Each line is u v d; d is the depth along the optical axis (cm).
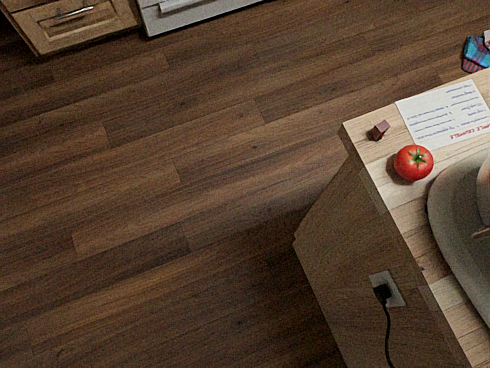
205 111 170.7
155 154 164.3
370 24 186.0
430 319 66.9
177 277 149.8
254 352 142.6
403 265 69.0
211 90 173.8
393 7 189.2
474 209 61.0
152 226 155.3
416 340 75.5
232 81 175.3
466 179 62.4
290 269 151.6
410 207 64.6
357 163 69.1
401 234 63.4
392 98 174.6
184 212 157.3
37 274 149.0
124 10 158.2
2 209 156.0
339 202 87.6
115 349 141.9
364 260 86.1
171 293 148.0
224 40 181.6
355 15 187.4
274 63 178.5
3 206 156.3
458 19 188.0
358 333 111.8
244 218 157.1
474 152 67.8
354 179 75.4
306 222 121.2
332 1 189.5
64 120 167.9
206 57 178.7
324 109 172.2
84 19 154.7
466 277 58.6
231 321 145.6
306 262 141.9
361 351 115.7
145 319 145.1
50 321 144.2
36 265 149.9
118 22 162.5
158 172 162.0
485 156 64.0
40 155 163.0
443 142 68.1
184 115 169.9
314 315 146.9
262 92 174.0
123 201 158.1
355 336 115.9
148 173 161.8
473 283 58.2
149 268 150.5
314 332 145.1
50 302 146.1
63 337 142.7
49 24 150.6
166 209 157.5
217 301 147.5
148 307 146.4
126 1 154.6
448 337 61.1
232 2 174.0
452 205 61.1
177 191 159.8
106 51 178.4
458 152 67.7
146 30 173.6
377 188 65.5
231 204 158.7
